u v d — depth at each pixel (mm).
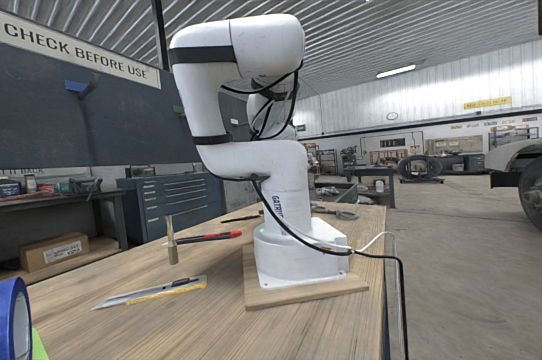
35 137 329
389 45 5663
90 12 3891
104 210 2063
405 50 5978
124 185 1992
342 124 9065
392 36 5238
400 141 7861
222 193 2896
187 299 255
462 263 1390
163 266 344
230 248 403
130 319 227
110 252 1532
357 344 181
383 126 8146
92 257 1460
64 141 358
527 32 5360
